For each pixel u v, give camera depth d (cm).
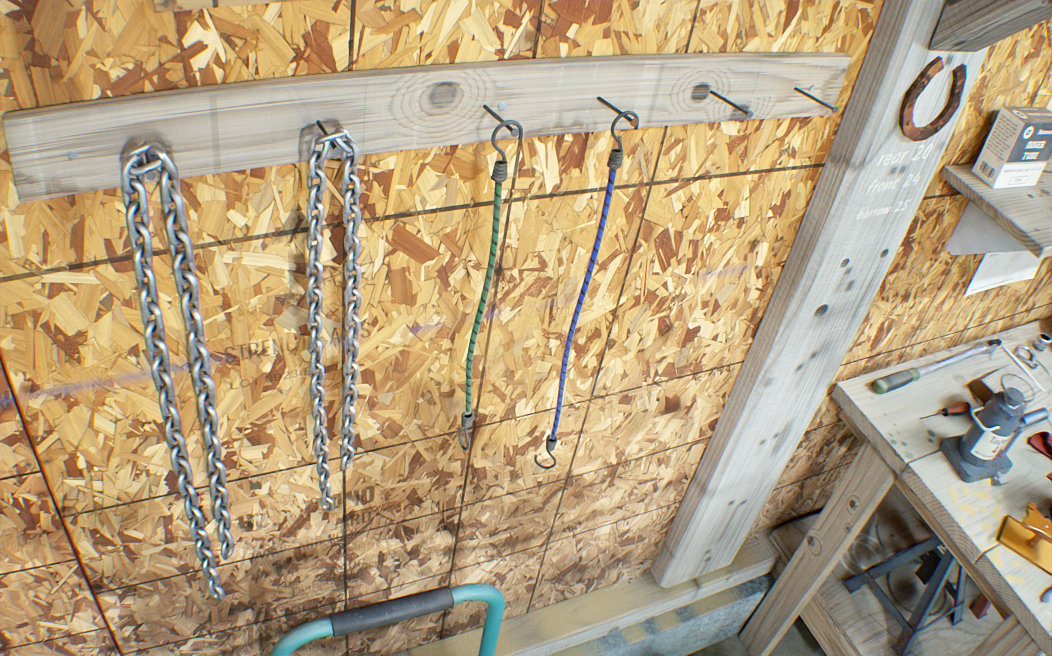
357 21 79.8
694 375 145.5
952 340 182.9
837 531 176.4
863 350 166.5
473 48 87.0
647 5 91.8
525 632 178.6
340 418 116.3
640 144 105.4
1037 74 130.5
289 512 125.5
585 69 91.8
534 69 89.2
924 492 148.4
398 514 137.1
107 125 73.7
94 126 73.1
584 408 138.4
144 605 126.6
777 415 155.3
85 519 108.8
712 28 97.5
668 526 181.7
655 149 107.0
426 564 151.2
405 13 81.3
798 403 155.8
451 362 118.0
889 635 184.3
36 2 65.4
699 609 197.1
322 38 79.5
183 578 125.9
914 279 156.8
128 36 71.1
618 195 109.7
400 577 150.7
